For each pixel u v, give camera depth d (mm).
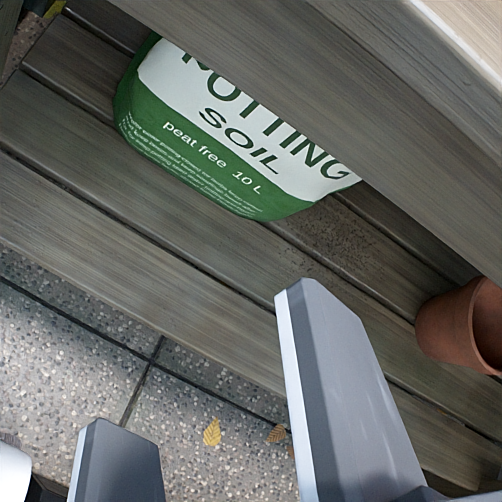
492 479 864
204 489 930
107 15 710
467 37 123
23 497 640
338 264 811
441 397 864
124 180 690
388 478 90
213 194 697
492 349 826
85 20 696
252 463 976
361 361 113
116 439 141
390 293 846
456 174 229
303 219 795
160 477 144
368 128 228
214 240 732
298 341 108
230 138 577
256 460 980
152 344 931
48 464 828
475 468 880
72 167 664
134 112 621
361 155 245
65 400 855
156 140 645
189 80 526
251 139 556
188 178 687
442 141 215
